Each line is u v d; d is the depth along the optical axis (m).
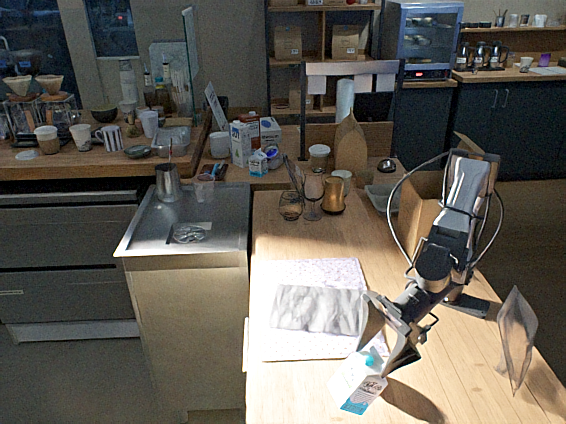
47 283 2.019
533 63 3.757
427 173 1.407
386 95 1.979
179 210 1.659
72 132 1.937
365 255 1.369
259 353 1.025
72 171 1.860
